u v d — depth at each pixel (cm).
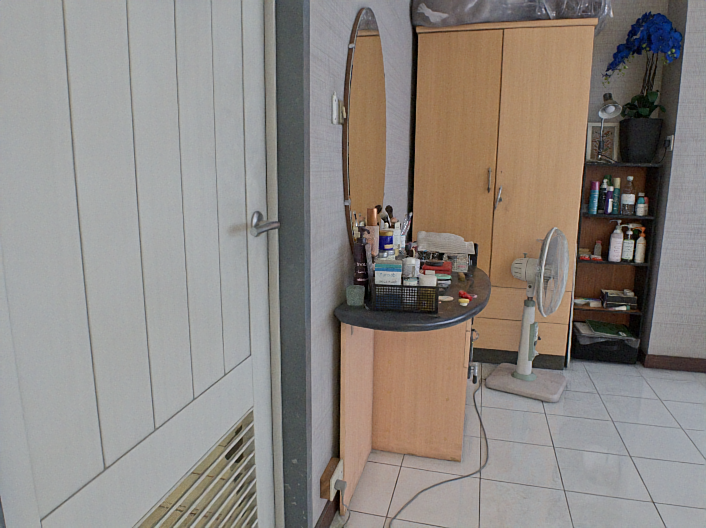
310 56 118.2
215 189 97.5
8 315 54.2
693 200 264.8
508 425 220.4
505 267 278.7
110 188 69.4
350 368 156.9
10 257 54.6
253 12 107.0
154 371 81.7
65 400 63.5
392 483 178.6
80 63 62.5
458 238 238.3
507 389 252.7
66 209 62.0
